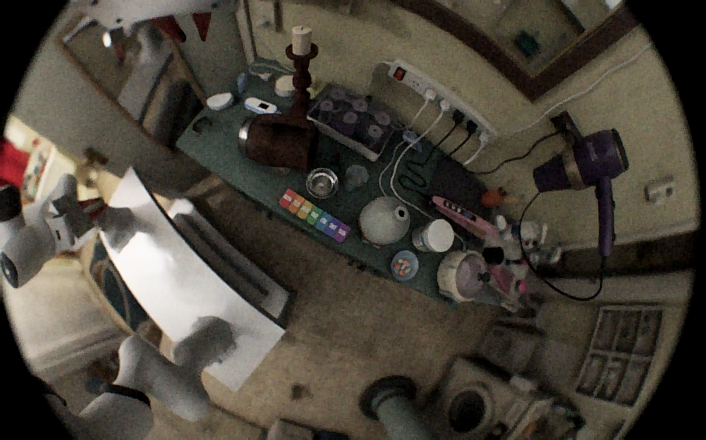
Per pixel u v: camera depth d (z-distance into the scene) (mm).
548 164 285
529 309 1342
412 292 1355
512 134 399
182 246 571
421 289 520
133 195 544
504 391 717
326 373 1151
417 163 576
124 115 386
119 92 298
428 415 1074
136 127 480
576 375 477
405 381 1184
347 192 527
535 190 491
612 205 138
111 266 900
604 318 484
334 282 1275
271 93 538
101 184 964
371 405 1106
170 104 541
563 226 499
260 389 1036
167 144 711
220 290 577
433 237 451
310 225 497
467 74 341
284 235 1267
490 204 564
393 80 476
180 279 550
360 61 462
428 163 590
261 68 549
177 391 201
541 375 768
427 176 581
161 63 355
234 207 1233
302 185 509
